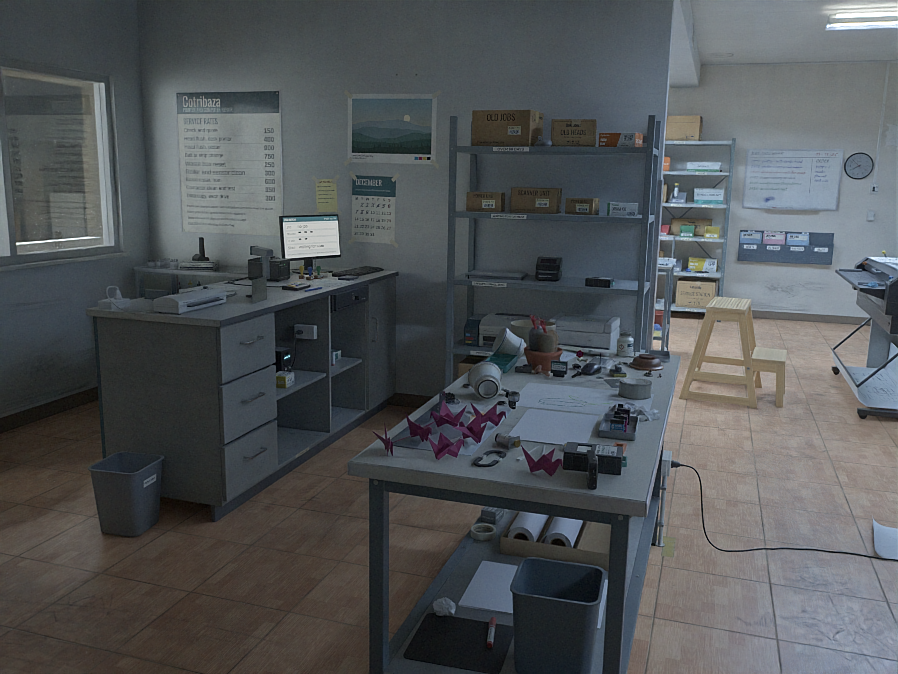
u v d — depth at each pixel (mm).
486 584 2546
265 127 5257
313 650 2561
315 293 4068
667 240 9199
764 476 4156
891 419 5214
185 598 2860
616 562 1839
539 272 4550
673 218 8959
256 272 4491
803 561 3227
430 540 3352
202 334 3331
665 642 2642
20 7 4523
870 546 3373
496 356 3089
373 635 2081
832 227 8641
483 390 2529
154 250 5705
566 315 4737
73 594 2873
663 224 9182
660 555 3256
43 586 2924
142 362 3453
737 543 3378
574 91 4612
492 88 4755
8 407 4655
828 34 6864
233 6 5183
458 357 5124
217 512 3495
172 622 2705
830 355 7136
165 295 3746
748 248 8881
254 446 3626
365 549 3261
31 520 3473
